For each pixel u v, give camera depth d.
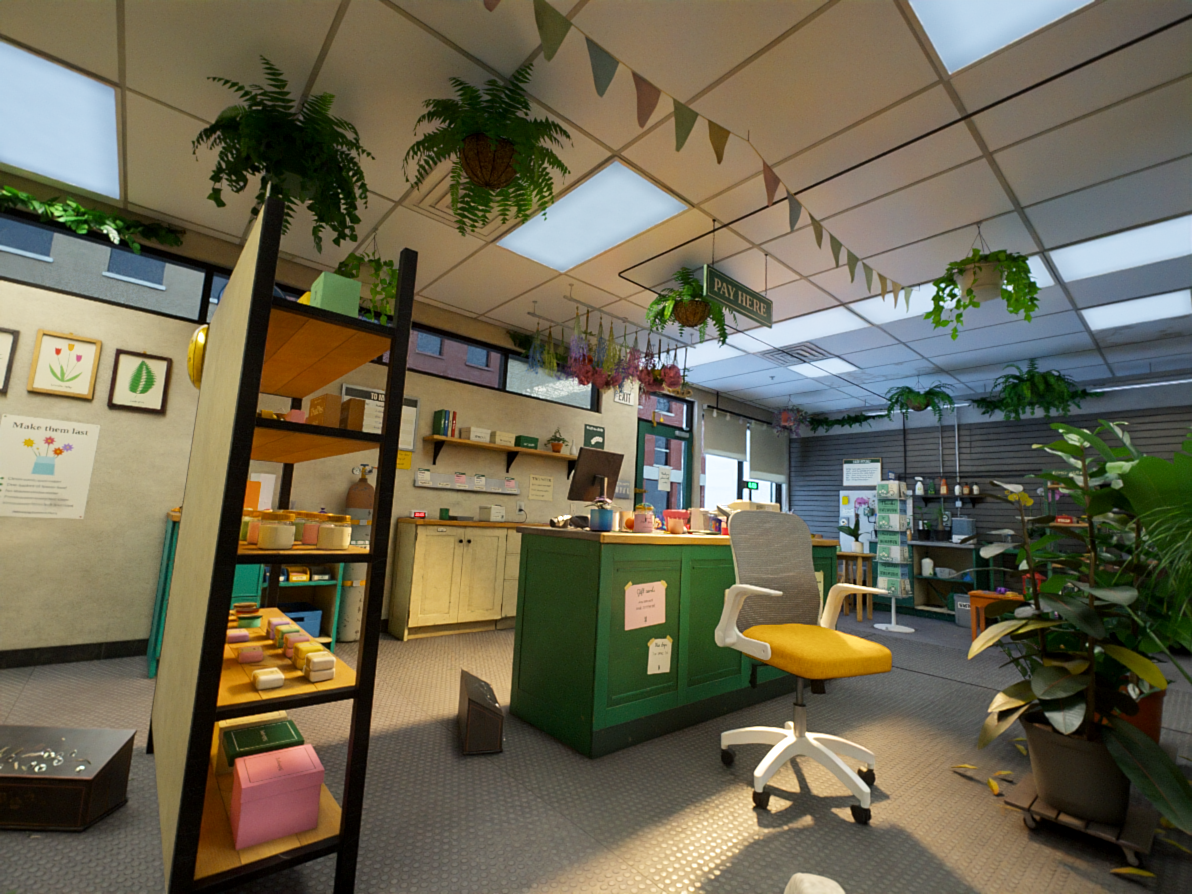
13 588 2.923
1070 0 1.732
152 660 2.865
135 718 2.341
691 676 2.630
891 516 5.593
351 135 2.563
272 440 1.526
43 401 3.044
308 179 2.246
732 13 1.850
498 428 5.004
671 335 5.090
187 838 1.118
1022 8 1.767
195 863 1.124
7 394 2.953
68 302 3.138
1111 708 2.040
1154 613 2.404
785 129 2.377
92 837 1.520
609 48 2.014
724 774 2.113
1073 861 1.653
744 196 2.878
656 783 2.012
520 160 1.963
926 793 2.043
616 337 5.225
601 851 1.584
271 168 2.094
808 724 2.702
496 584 4.465
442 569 4.164
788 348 5.267
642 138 2.481
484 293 4.341
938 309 3.033
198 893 1.127
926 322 4.452
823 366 5.775
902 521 5.568
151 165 2.877
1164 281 3.549
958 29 1.853
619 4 1.839
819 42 1.942
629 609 2.379
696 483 6.885
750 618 2.256
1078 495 2.783
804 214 3.014
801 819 1.815
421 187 2.934
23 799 1.543
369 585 1.393
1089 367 5.367
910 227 3.085
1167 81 2.023
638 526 2.599
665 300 3.649
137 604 3.256
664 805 1.859
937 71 2.033
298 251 3.781
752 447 7.759
